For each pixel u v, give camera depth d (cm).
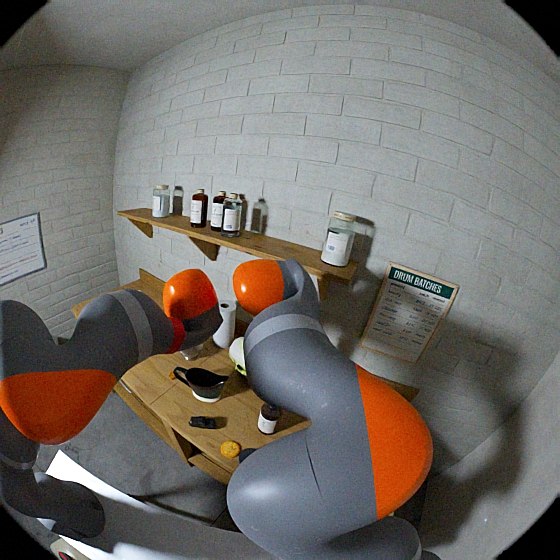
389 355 85.5
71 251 132.9
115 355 24.4
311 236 88.9
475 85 36.1
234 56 73.6
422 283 71.9
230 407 78.4
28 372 11.6
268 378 25.7
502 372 60.4
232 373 95.5
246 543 30.9
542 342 45.7
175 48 83.6
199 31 71.1
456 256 64.0
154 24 52.8
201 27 67.0
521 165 38.3
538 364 47.4
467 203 56.6
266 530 10.5
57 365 15.6
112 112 116.5
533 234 43.0
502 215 49.6
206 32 72.1
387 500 9.7
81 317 24.6
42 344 15.6
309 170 80.2
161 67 93.1
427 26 31.5
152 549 19.5
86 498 23.5
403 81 50.8
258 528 10.8
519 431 43.0
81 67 65.4
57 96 64.7
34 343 14.4
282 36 60.8
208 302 47.5
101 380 20.5
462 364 70.9
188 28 65.7
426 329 75.3
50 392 12.9
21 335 13.2
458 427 76.4
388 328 83.2
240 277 44.4
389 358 87.5
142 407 124.9
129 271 170.0
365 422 15.8
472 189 53.7
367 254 80.6
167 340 36.1
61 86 61.9
